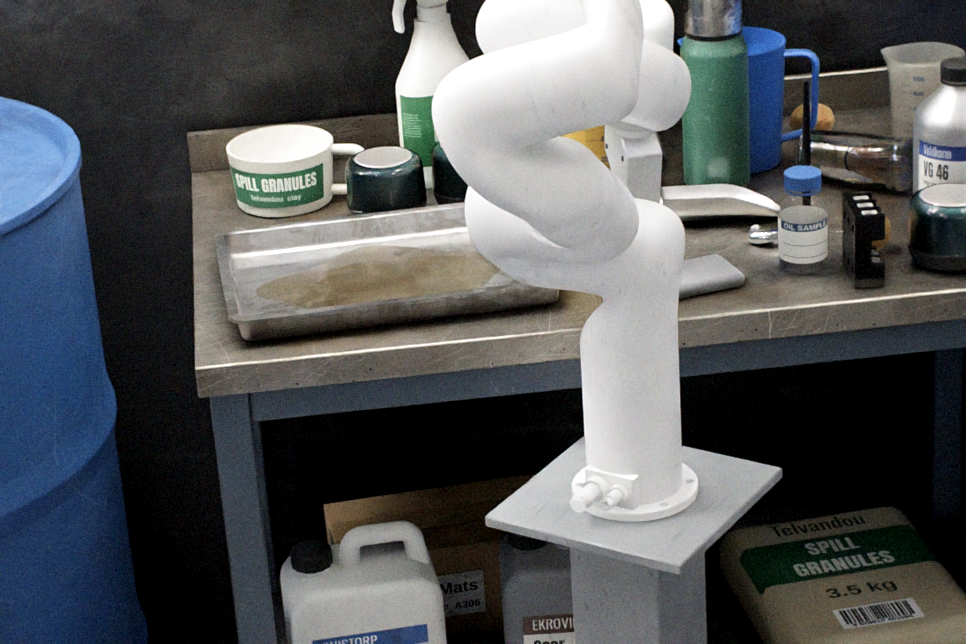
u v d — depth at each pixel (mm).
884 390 3298
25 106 2803
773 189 2865
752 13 3062
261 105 3039
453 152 2106
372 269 2711
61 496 2634
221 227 2862
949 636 2929
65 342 2611
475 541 3065
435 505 3156
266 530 3200
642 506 2432
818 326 2575
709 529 2402
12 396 2546
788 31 3077
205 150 3020
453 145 2103
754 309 2563
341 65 3029
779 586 3029
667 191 2820
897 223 2750
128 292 3119
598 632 2513
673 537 2392
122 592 2797
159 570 3285
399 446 3250
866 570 3051
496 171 2108
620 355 2367
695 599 2528
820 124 2975
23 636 2636
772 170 2921
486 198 2131
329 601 2801
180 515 3255
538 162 2134
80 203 2663
